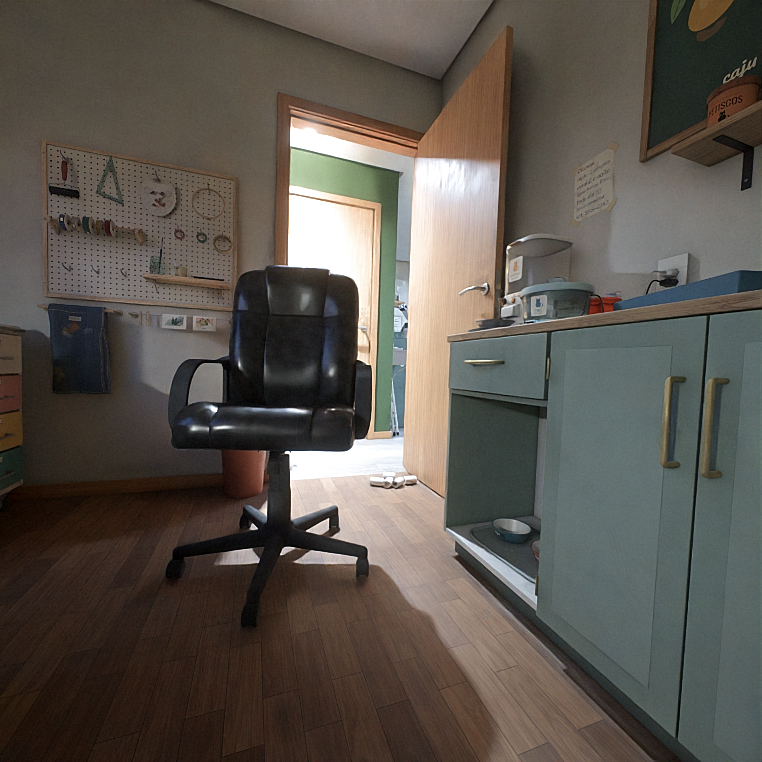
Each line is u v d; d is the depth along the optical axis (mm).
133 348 1766
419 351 2139
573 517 767
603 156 1196
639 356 641
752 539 493
